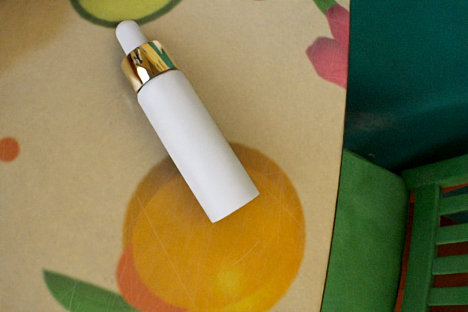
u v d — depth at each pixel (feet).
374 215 1.930
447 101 2.261
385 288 1.834
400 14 1.725
